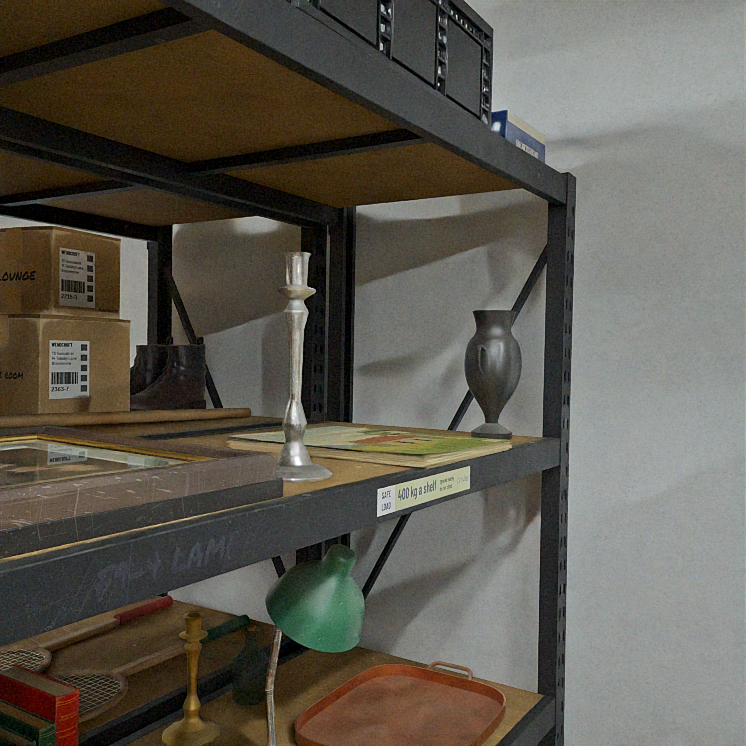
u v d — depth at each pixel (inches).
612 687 66.29
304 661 71.00
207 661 70.70
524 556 70.30
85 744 56.48
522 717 61.00
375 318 78.49
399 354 77.03
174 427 67.37
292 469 40.18
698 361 62.36
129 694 63.84
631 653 65.42
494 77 71.41
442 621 74.80
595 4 66.50
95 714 59.55
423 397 75.64
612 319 65.91
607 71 65.99
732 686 61.39
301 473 39.93
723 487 61.50
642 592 64.87
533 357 69.64
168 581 28.37
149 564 27.56
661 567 64.04
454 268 73.73
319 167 59.49
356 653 73.09
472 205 72.68
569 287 64.82
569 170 67.76
